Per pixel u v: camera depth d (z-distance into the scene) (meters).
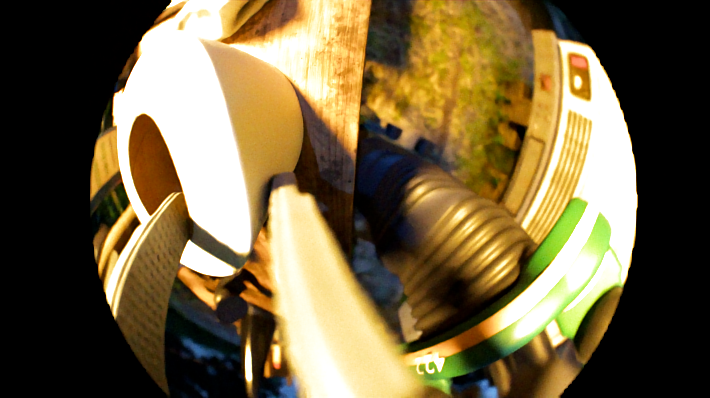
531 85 0.698
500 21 0.361
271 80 0.065
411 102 0.854
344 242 0.215
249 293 0.283
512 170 1.264
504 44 0.514
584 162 0.208
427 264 0.307
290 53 0.089
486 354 0.075
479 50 0.608
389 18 0.518
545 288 0.065
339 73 0.108
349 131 0.138
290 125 0.092
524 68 0.606
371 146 0.502
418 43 0.626
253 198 0.053
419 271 0.322
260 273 0.238
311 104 0.119
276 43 0.079
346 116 0.130
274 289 0.274
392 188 0.397
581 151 0.216
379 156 0.473
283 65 0.094
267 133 0.060
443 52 0.655
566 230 0.069
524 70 0.620
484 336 0.090
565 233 0.069
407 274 0.365
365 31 0.086
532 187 0.597
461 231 0.258
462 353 0.096
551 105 0.326
